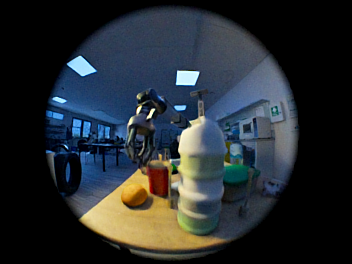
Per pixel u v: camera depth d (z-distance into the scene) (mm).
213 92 2699
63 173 629
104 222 98
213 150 105
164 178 221
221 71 1720
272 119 1045
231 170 245
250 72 1471
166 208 166
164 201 193
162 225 117
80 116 4520
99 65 1380
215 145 108
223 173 108
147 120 253
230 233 81
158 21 746
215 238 80
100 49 1012
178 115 617
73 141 3917
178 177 350
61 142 2920
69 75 1303
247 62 1263
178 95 3066
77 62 1049
